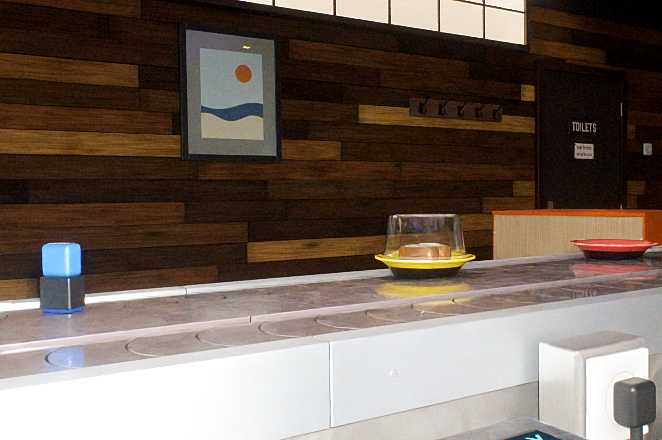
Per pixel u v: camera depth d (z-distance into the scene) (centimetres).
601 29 434.9
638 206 460.4
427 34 348.7
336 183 330.4
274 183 312.4
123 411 42.5
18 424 39.3
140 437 43.2
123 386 42.5
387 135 346.3
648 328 71.9
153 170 282.4
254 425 47.4
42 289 68.0
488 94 383.2
